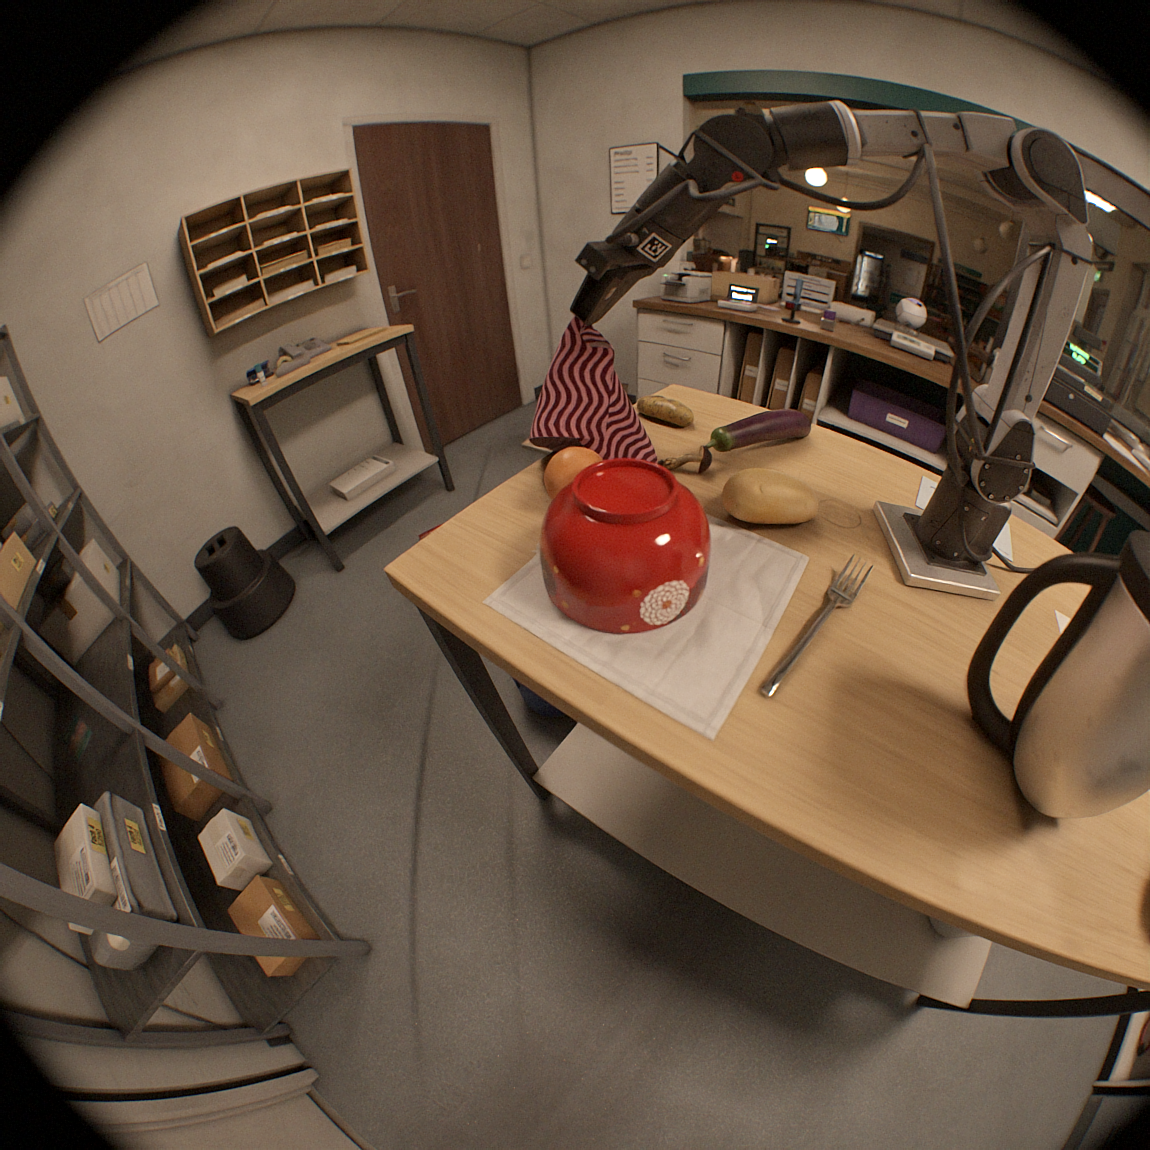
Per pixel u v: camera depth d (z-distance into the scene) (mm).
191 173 440
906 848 205
